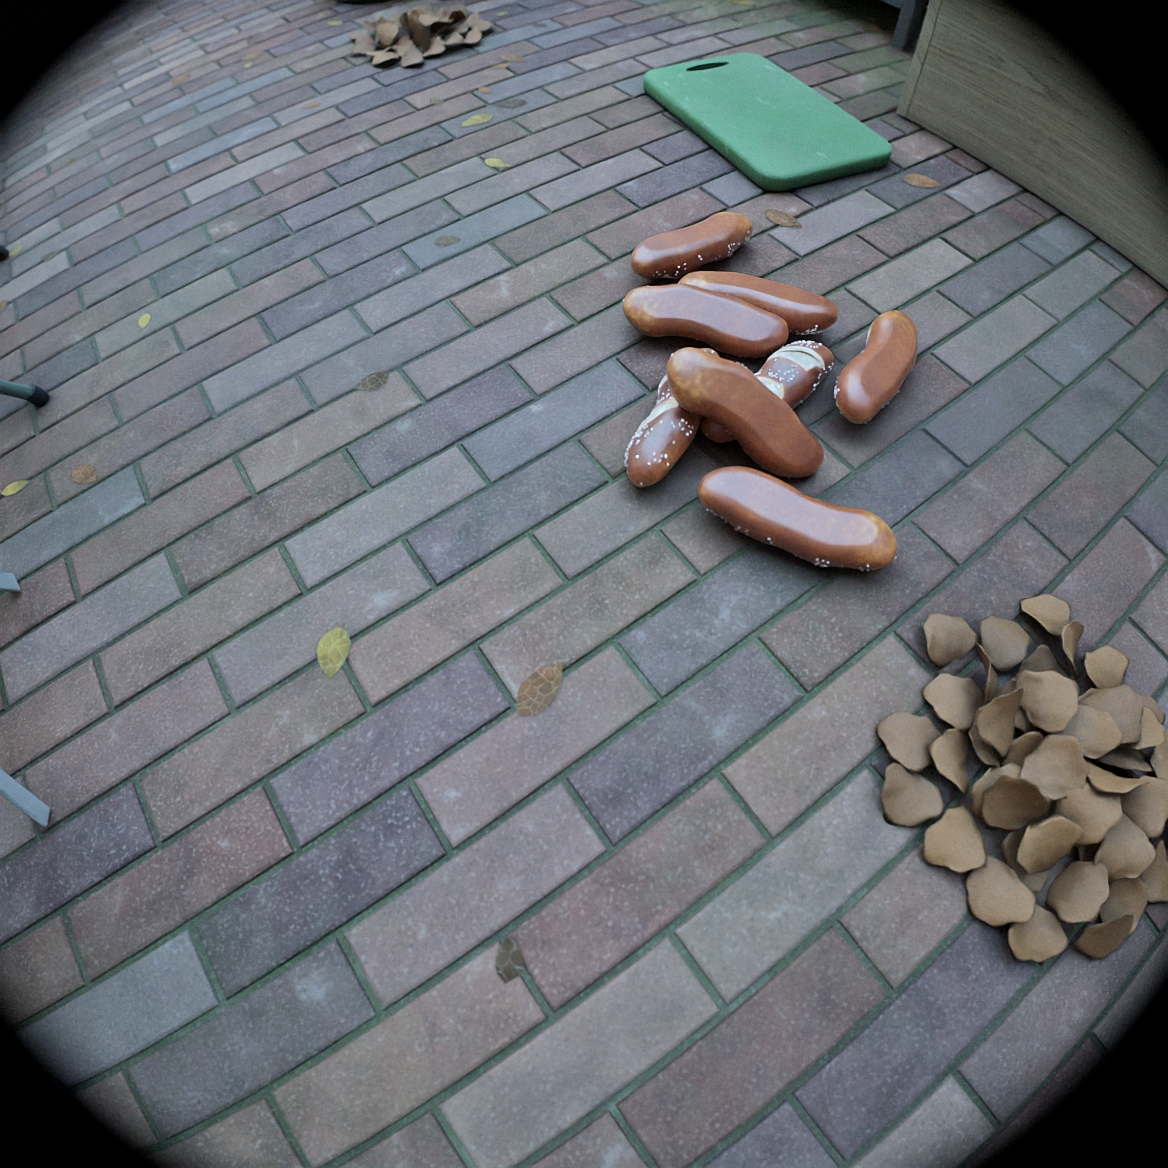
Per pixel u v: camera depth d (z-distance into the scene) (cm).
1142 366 70.0
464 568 60.1
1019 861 42.8
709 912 45.6
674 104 95.7
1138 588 56.2
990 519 60.3
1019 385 68.5
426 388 70.7
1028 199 86.8
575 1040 41.9
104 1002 42.9
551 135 95.8
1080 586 56.5
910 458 64.0
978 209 85.1
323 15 130.0
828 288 76.6
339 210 88.5
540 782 50.5
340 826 49.7
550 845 48.3
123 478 66.7
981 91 84.0
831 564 56.1
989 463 63.6
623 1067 41.0
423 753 51.9
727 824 48.5
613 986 43.5
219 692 55.0
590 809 49.5
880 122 97.0
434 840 48.7
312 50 119.3
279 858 48.3
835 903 45.4
